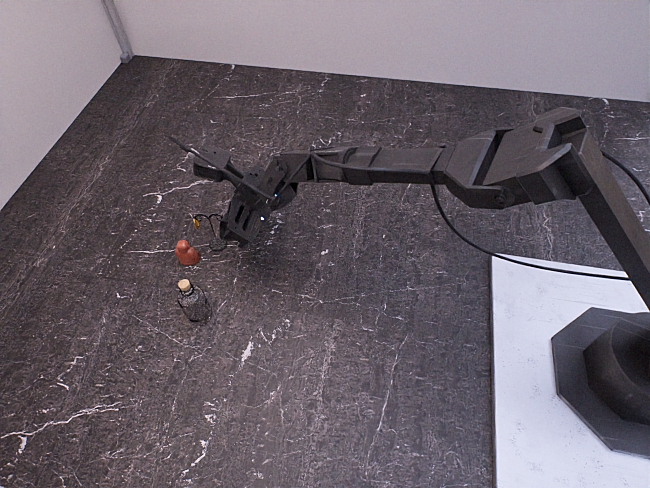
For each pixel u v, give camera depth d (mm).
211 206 860
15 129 879
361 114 1008
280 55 1097
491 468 576
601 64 954
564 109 430
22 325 722
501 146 471
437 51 1007
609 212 422
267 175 635
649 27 879
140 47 1164
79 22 1003
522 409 602
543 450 571
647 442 564
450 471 575
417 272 755
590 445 572
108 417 631
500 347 654
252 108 1035
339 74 1103
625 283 710
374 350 676
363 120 996
